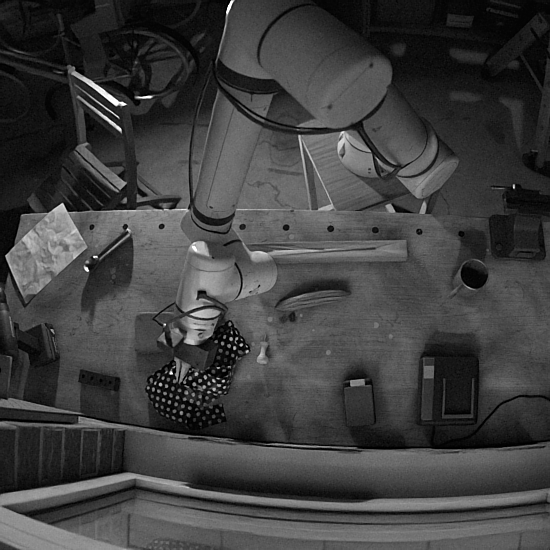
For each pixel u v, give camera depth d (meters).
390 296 1.192
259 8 0.595
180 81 2.380
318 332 1.187
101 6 1.588
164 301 1.255
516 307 1.144
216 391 1.112
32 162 2.557
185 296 0.952
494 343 1.125
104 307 1.270
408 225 1.242
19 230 1.386
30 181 2.514
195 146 2.424
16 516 0.462
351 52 0.545
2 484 0.570
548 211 1.080
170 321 0.907
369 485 0.953
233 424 1.142
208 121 2.464
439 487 0.932
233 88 0.717
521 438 1.044
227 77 0.709
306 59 0.564
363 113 0.644
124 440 1.047
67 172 1.972
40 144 2.591
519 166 2.197
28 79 2.815
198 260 0.917
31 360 1.170
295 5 0.583
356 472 0.966
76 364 1.230
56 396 1.209
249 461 0.997
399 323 1.170
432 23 2.415
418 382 1.103
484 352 1.122
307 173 1.710
